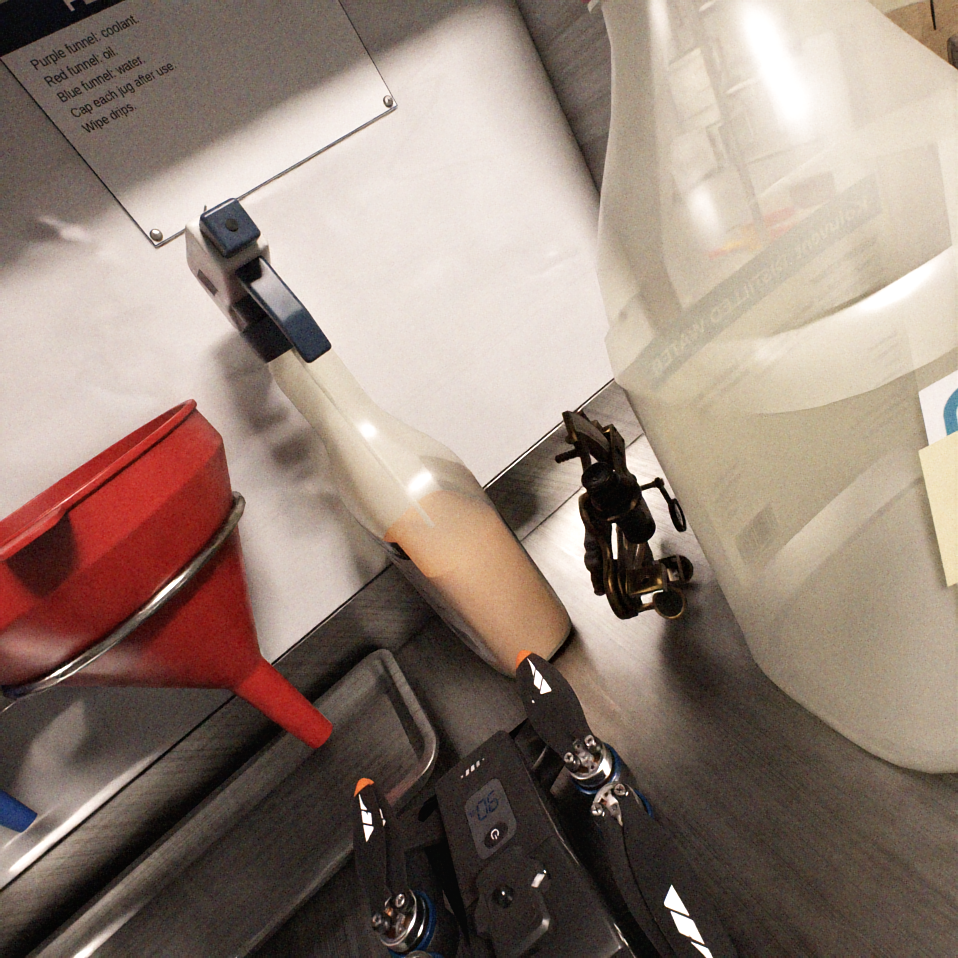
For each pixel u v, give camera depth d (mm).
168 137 291
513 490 435
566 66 360
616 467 326
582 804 254
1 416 286
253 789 365
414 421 388
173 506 211
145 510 200
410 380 380
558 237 408
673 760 249
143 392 312
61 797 337
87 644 203
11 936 339
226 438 336
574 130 392
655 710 272
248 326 256
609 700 290
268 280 226
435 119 352
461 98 356
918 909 174
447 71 349
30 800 330
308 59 312
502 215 385
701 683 271
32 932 344
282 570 368
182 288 310
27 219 275
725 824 219
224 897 313
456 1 342
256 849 329
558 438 444
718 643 283
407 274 364
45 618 185
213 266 219
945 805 190
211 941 295
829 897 187
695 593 316
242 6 294
